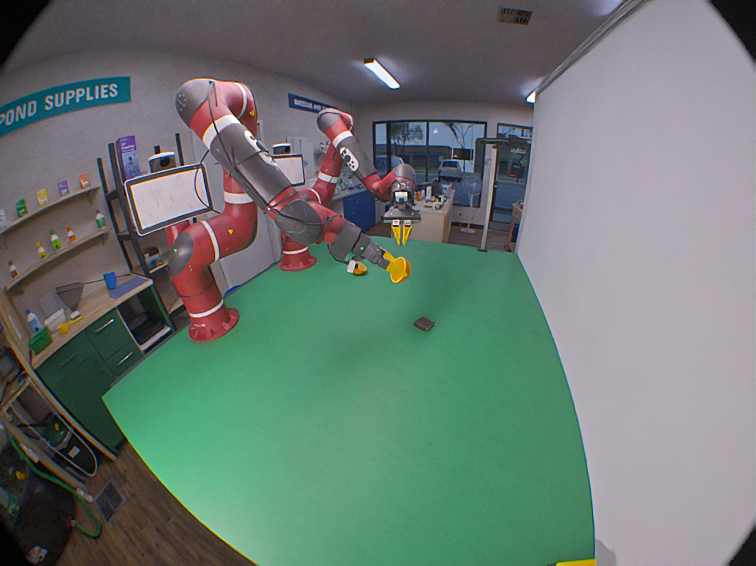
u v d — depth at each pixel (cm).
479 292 94.8
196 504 28.8
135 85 91.4
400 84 310.5
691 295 17.8
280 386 56.5
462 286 99.4
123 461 87.3
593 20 65.2
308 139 324.3
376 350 68.2
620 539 14.7
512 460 38.1
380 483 36.8
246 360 63.9
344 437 45.3
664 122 18.4
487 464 38.3
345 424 48.0
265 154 41.5
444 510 31.7
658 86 16.2
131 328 133.5
